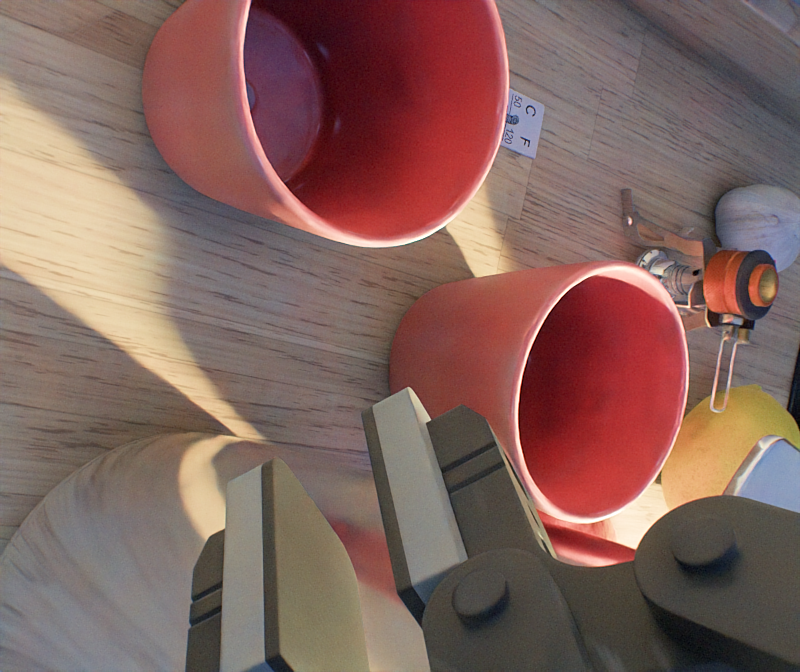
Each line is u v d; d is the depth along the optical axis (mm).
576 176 505
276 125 380
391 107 369
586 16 496
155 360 369
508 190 475
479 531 98
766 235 553
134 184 356
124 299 358
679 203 562
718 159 581
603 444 436
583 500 406
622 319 429
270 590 100
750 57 544
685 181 563
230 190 318
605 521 462
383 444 112
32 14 327
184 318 374
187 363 377
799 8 509
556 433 452
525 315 363
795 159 635
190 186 366
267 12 373
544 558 91
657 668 76
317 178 382
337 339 421
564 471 430
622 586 84
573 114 498
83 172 344
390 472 107
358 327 427
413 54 355
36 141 332
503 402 359
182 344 375
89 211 346
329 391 421
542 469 433
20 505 343
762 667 69
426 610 86
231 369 390
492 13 328
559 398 461
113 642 256
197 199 372
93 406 356
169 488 304
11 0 322
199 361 381
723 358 609
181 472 314
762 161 611
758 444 223
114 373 359
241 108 273
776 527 75
